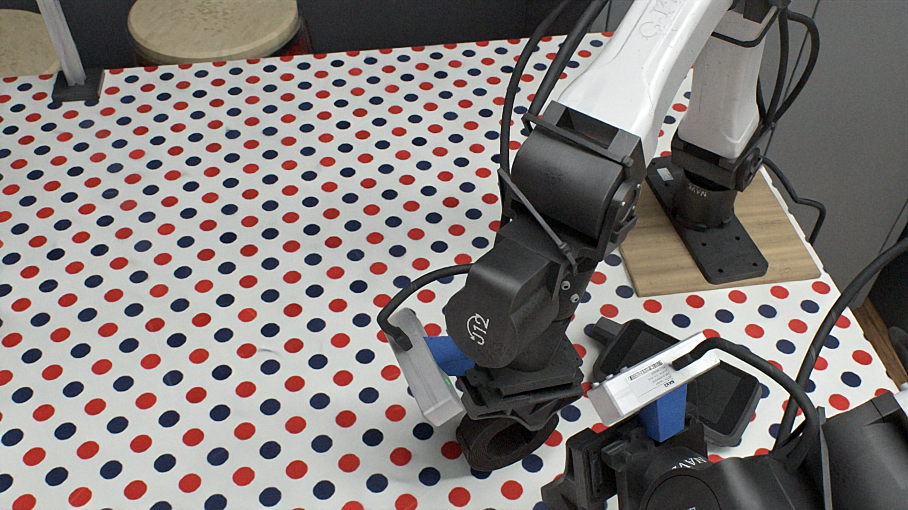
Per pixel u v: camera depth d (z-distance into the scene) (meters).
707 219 0.948
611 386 0.536
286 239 0.973
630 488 0.567
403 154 1.077
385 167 1.059
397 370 0.849
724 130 0.817
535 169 0.559
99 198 1.018
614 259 0.954
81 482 0.764
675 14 0.567
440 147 1.087
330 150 1.081
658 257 0.944
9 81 1.179
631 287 0.926
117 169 1.054
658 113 0.572
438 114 1.133
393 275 0.936
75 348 0.866
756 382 0.805
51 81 1.179
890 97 1.504
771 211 0.996
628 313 0.901
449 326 0.570
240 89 1.169
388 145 1.089
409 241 0.972
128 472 0.771
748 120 0.831
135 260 0.949
